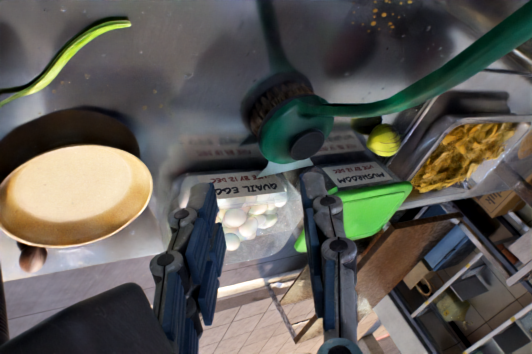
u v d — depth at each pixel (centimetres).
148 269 224.9
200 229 20.9
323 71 48.5
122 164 44.8
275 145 48.3
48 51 33.5
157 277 18.6
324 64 47.8
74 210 46.6
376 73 52.9
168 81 40.4
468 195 99.6
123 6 33.5
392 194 62.4
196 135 47.1
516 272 225.6
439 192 81.0
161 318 16.2
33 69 34.0
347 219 62.0
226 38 39.7
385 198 62.5
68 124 39.0
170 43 37.6
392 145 58.7
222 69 42.1
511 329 279.4
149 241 57.6
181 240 20.2
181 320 17.4
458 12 48.6
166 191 51.7
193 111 44.4
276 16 40.4
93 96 38.0
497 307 297.8
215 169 52.7
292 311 376.7
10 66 33.0
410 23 49.1
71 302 215.8
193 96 43.0
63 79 35.7
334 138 59.1
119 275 217.1
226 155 51.7
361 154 65.3
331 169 61.1
